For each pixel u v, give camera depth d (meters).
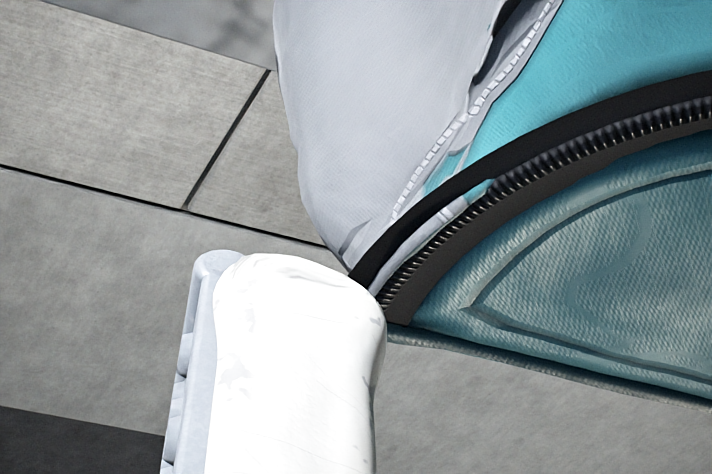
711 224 0.451
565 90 0.415
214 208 1.761
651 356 0.507
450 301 0.475
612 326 0.490
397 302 0.470
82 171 1.692
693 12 0.405
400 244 0.449
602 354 0.503
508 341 0.493
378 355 0.097
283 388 0.089
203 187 1.734
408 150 0.458
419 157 0.455
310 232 1.811
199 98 1.625
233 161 1.704
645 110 0.415
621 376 0.514
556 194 0.440
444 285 0.468
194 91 1.616
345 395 0.092
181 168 1.704
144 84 1.601
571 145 0.422
